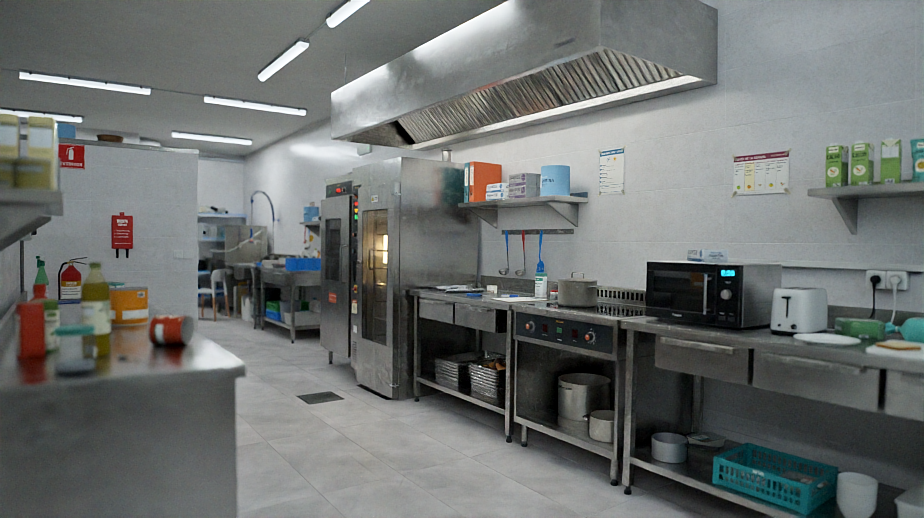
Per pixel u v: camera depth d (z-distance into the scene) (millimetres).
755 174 2982
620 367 2856
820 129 2719
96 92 6334
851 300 2615
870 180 2405
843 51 2625
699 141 3252
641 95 3430
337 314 5413
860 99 2572
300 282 7135
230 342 6908
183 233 5403
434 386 4237
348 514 2572
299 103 6878
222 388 1642
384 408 4263
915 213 2402
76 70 5490
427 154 5628
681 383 3171
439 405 4366
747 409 3028
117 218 5037
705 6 3063
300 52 4781
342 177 5422
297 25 4371
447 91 3579
